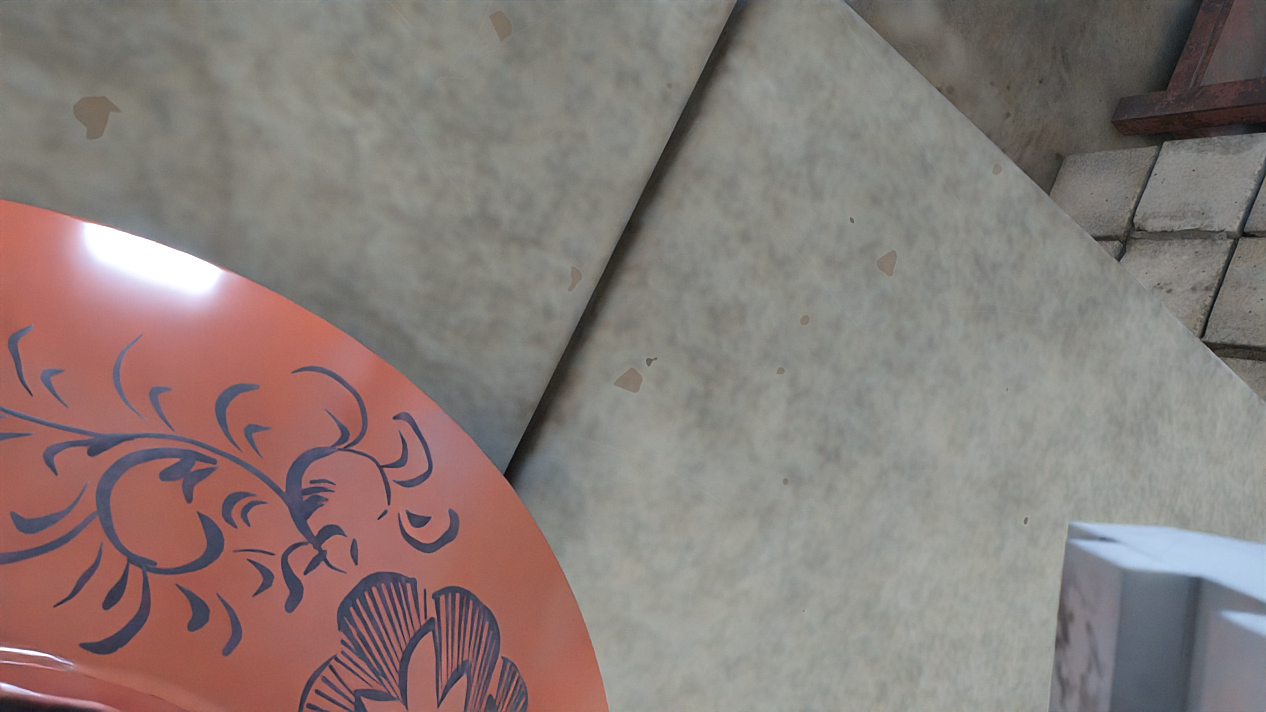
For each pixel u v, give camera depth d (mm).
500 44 147
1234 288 1165
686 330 169
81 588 57
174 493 62
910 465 200
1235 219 1207
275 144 133
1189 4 1603
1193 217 1255
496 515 82
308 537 67
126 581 58
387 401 77
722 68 169
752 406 178
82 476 59
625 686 171
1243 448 262
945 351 202
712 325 172
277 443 68
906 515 201
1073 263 219
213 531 63
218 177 130
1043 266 214
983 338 207
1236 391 257
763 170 174
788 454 184
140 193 126
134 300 66
